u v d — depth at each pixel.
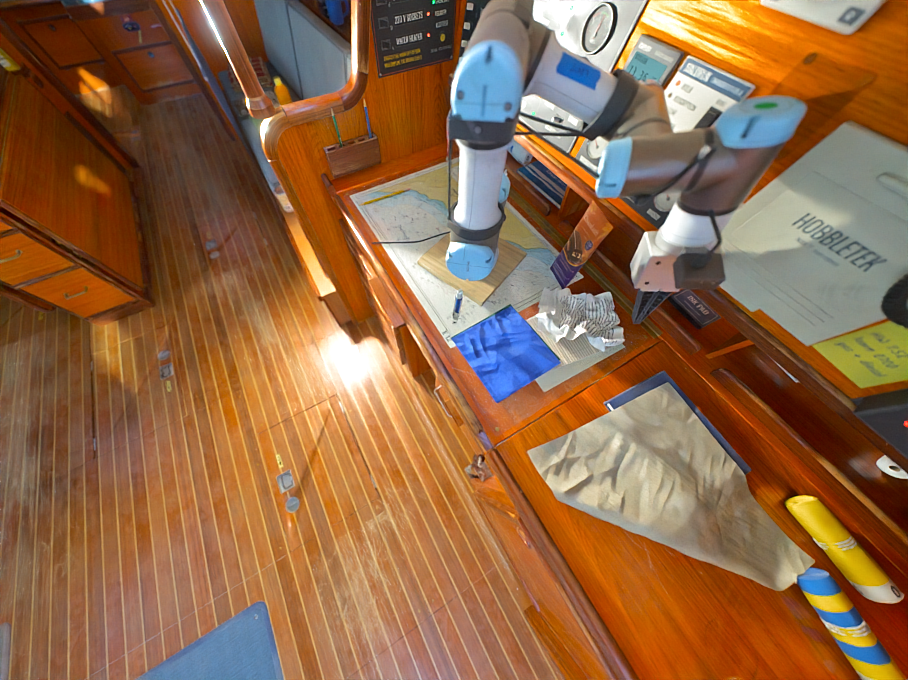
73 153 1.519
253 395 1.415
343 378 1.458
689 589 0.437
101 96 2.671
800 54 0.320
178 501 1.209
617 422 0.534
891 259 0.304
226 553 1.130
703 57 0.383
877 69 0.286
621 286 0.687
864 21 0.280
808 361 0.409
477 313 0.656
